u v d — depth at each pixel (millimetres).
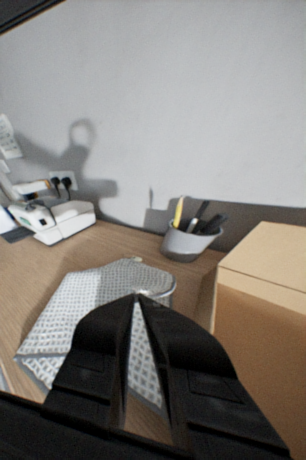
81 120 288
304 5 110
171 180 260
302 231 124
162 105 198
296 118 143
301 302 151
